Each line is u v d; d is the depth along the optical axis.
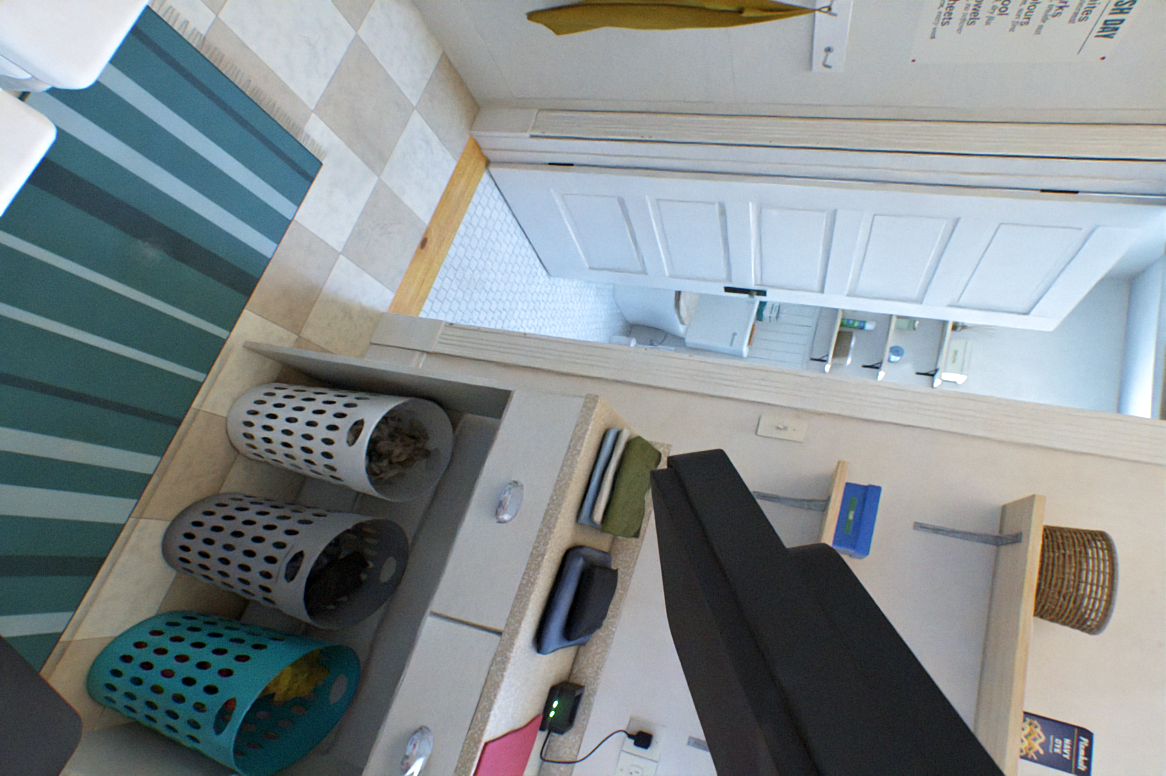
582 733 1.533
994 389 3.951
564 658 1.514
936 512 1.556
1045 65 1.663
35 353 1.214
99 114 1.226
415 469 1.824
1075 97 1.738
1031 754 1.260
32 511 1.271
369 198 1.929
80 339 1.278
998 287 2.392
